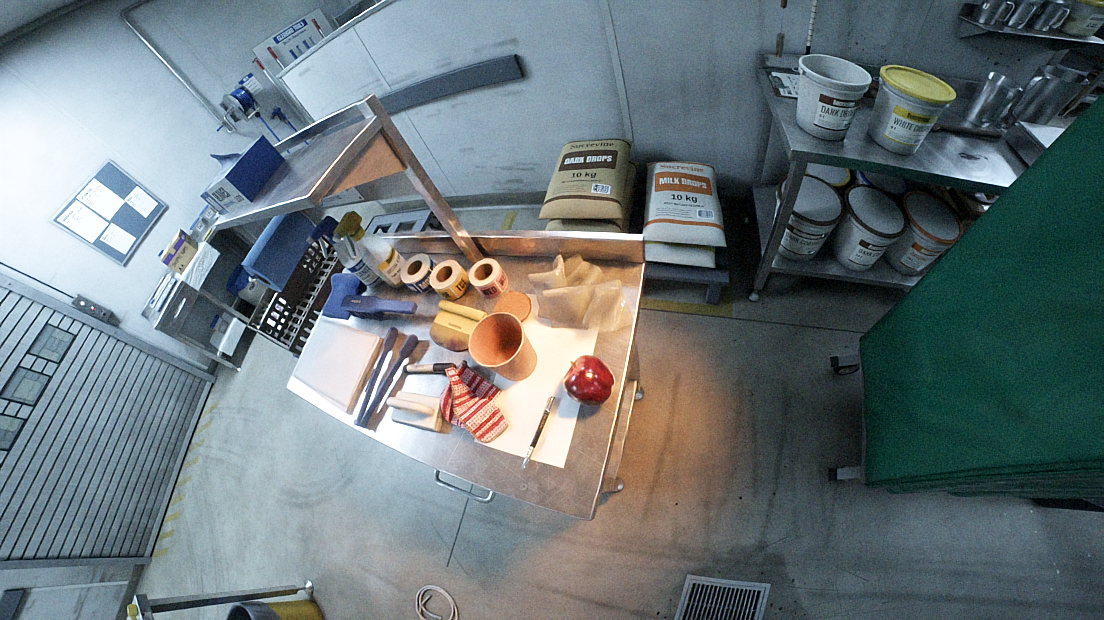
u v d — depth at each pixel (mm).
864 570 699
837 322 1208
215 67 1907
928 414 510
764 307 1366
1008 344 317
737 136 1278
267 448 1766
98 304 1376
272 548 1365
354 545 1296
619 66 1175
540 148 1704
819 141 696
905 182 903
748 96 1090
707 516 1030
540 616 980
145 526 1544
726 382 1267
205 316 2337
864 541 752
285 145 541
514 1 1006
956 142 547
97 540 1175
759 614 765
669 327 1465
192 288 1849
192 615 1178
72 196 1130
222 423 2054
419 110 1620
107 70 1135
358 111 440
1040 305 256
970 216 687
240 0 1855
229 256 2539
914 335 612
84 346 1278
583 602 978
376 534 1309
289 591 1075
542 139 1646
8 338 836
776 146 1234
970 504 626
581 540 1116
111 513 1315
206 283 2326
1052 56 368
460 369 619
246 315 2729
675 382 1336
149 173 1641
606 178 1266
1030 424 250
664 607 891
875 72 734
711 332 1393
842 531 807
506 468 533
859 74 559
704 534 998
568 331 631
